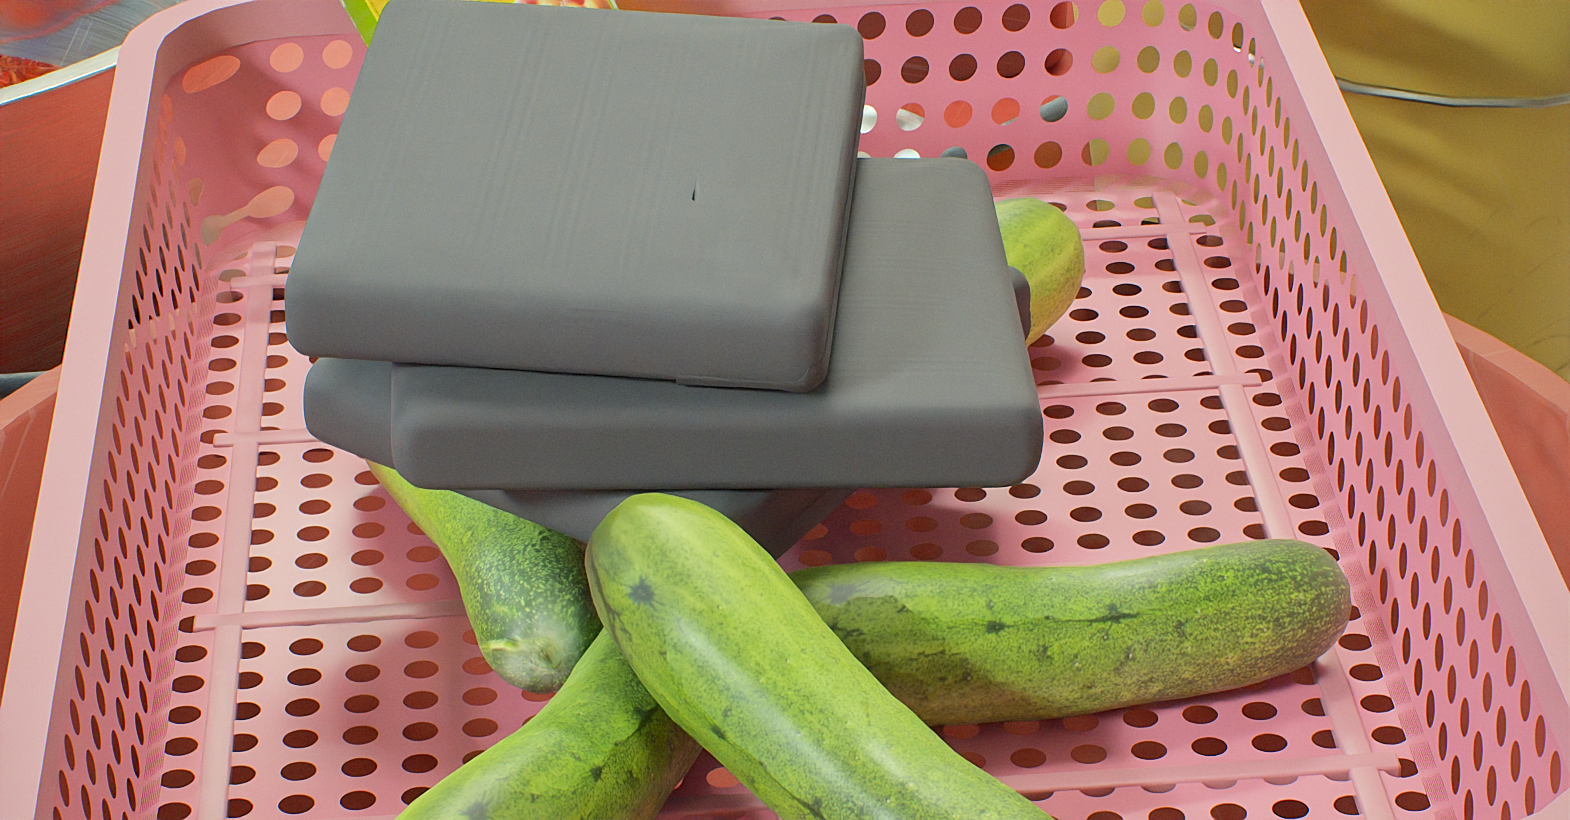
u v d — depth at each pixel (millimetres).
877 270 1158
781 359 1094
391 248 1105
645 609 1058
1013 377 1122
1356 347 1211
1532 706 1016
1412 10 1458
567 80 1182
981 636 1102
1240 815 1377
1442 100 1459
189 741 1342
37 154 1639
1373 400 1188
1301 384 1366
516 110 1166
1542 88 1491
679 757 1081
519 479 1108
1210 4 1393
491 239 1109
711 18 1223
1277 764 1108
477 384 1105
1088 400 1292
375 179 1136
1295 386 1286
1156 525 1223
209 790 1111
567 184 1132
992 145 1419
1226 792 1099
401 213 1119
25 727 991
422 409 1097
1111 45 1409
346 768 1389
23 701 1001
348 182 1136
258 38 1386
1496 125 1491
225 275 1844
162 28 1362
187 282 1338
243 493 1253
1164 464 1255
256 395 1308
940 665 1101
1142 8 1404
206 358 1331
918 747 1035
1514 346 1554
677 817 1097
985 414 1109
